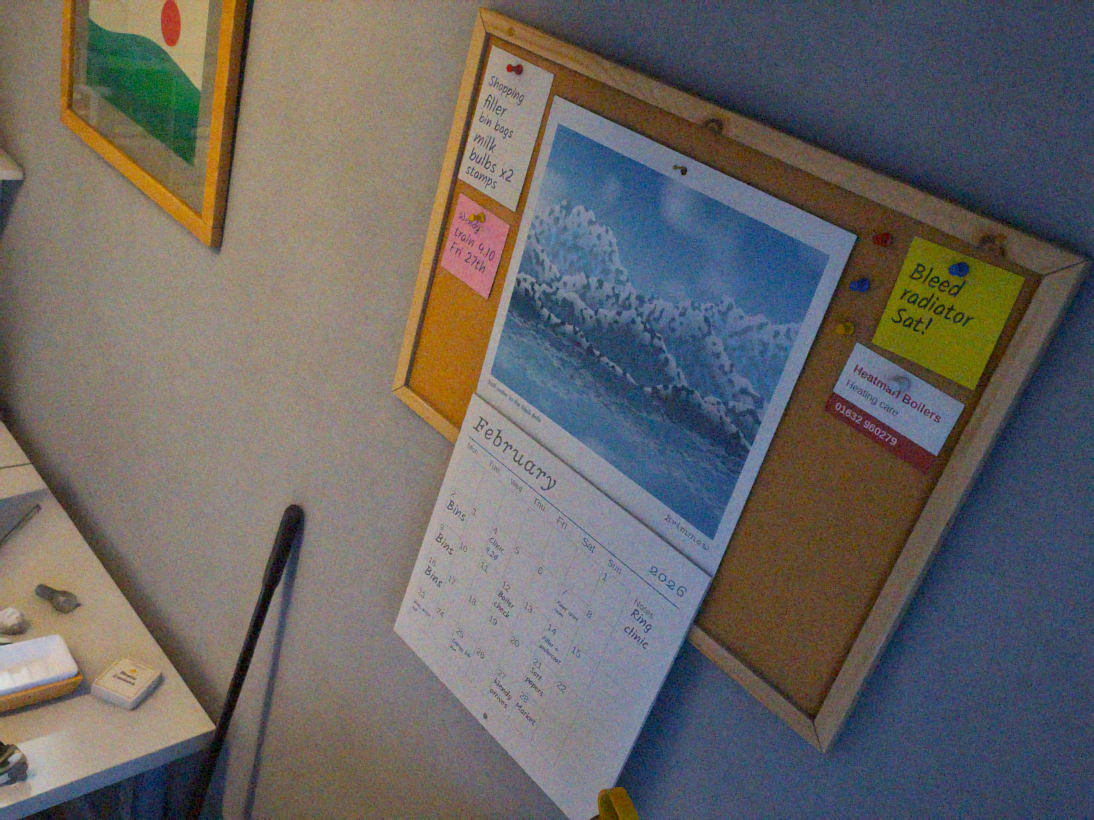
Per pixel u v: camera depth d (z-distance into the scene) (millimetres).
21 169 1817
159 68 1374
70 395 1807
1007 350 624
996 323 631
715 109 751
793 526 757
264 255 1269
